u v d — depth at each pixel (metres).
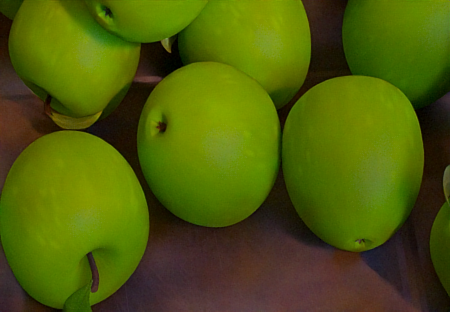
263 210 0.602
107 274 0.544
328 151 0.536
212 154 0.541
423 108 0.644
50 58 0.595
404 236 0.586
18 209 0.523
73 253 0.518
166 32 0.572
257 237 0.591
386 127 0.537
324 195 0.539
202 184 0.545
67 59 0.594
